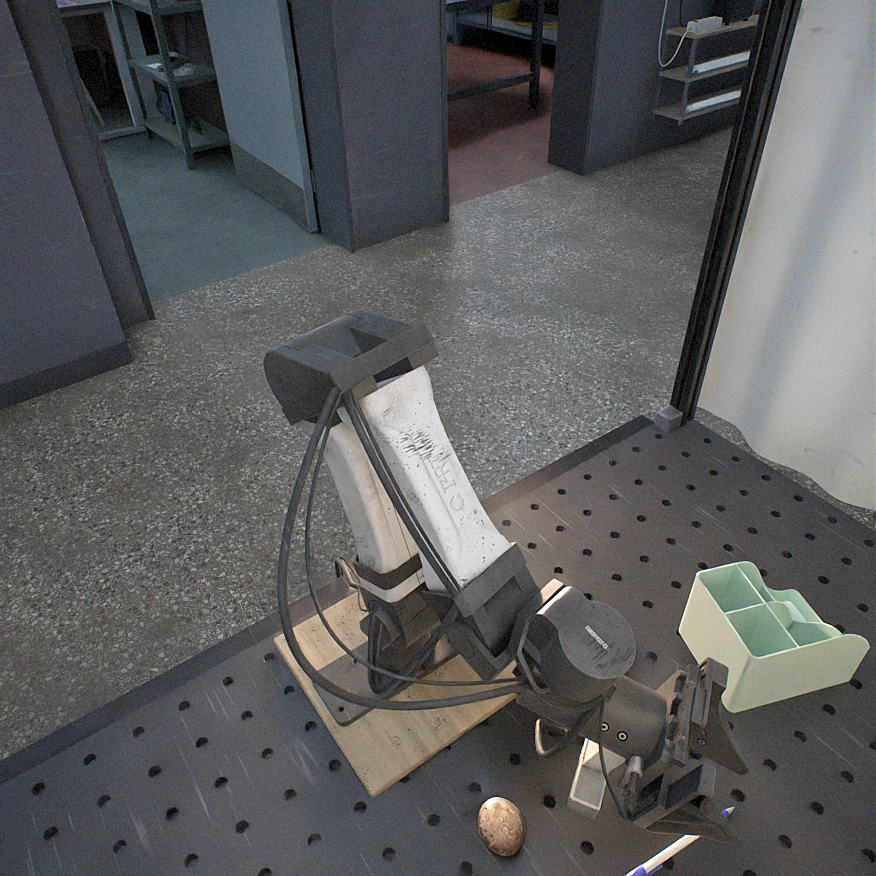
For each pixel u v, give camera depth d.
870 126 0.777
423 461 0.555
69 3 4.138
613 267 3.082
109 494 2.093
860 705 0.764
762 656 0.699
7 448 2.264
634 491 1.018
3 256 2.199
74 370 2.499
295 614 0.876
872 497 0.968
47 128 2.098
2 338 2.317
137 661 1.666
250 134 3.557
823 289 0.890
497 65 5.744
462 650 0.592
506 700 0.769
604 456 1.076
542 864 0.655
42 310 2.347
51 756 0.748
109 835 0.684
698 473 1.042
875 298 0.854
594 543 0.946
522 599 0.591
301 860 0.663
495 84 4.546
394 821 0.687
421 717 0.755
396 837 0.676
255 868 0.659
